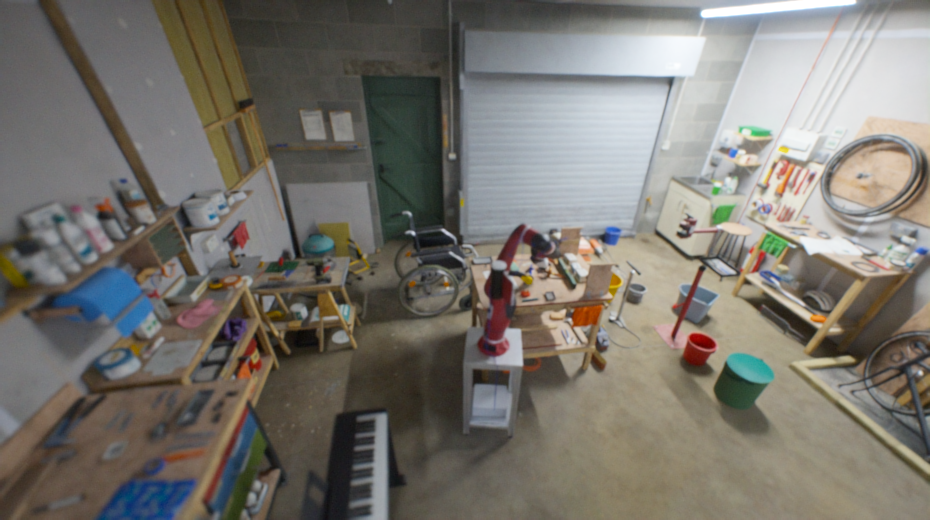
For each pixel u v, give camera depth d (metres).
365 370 3.169
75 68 1.945
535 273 3.044
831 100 3.552
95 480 1.491
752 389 2.802
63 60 1.887
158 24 2.469
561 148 4.579
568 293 2.821
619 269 4.674
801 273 3.909
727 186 4.624
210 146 2.978
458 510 2.258
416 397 2.951
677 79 4.297
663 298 4.182
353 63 3.770
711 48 4.266
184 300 2.415
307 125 4.004
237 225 3.259
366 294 4.082
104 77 2.009
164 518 1.356
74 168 1.880
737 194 4.503
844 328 3.390
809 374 3.191
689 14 4.036
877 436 2.755
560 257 3.272
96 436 1.644
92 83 1.989
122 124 2.102
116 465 1.539
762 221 4.279
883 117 3.194
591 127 4.504
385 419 1.927
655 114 4.553
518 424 2.773
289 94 3.828
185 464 1.543
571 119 4.420
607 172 4.852
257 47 3.578
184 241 2.389
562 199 4.955
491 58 3.688
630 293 4.083
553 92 4.224
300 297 4.001
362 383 3.051
